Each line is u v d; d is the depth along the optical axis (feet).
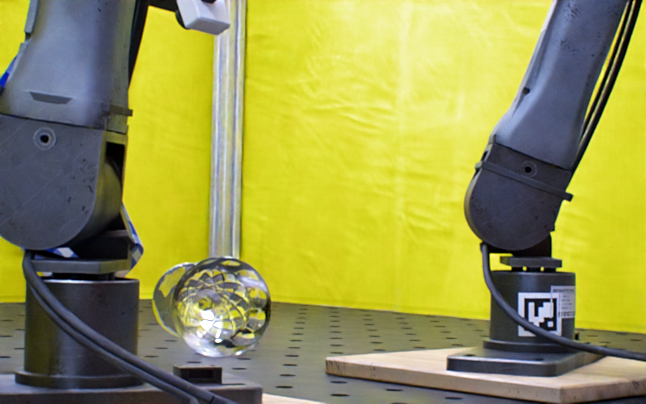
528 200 3.532
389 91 6.090
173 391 2.430
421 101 5.934
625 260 5.271
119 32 2.684
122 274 4.009
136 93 6.404
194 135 6.620
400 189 6.016
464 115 5.790
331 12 6.312
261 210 6.600
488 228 3.533
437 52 5.898
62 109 2.618
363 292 6.139
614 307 5.293
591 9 3.536
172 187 6.532
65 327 2.486
